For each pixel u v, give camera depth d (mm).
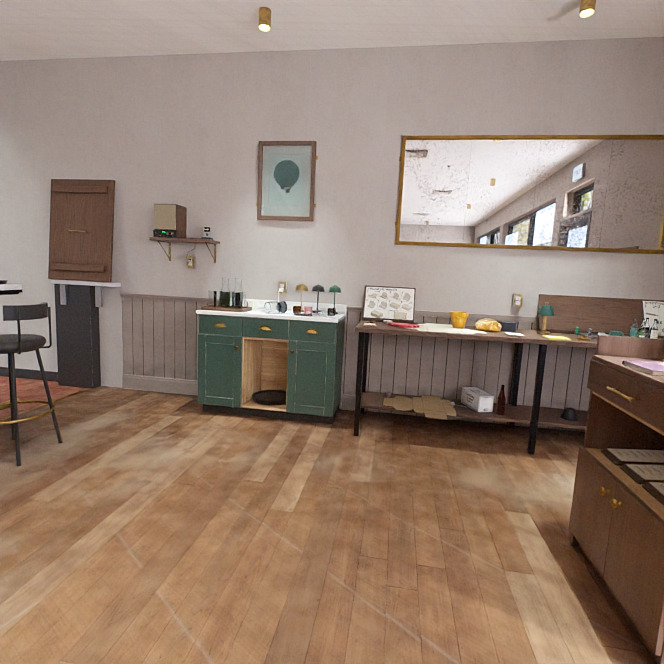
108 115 3912
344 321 3758
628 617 1570
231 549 1868
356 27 3205
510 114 3369
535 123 3348
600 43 3209
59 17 3258
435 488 2500
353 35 3314
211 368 3524
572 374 3537
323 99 3586
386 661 1360
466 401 3513
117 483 2385
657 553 1356
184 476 2501
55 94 3971
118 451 2794
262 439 3107
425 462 2847
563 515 2272
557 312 3433
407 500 2350
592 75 3244
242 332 3443
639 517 1464
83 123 3962
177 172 3873
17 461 2529
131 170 3943
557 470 2820
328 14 3061
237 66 3668
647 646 1450
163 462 2667
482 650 1417
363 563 1818
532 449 3058
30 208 4161
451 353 3676
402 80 3467
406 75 3457
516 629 1510
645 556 1416
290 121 3653
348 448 3018
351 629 1476
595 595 1694
